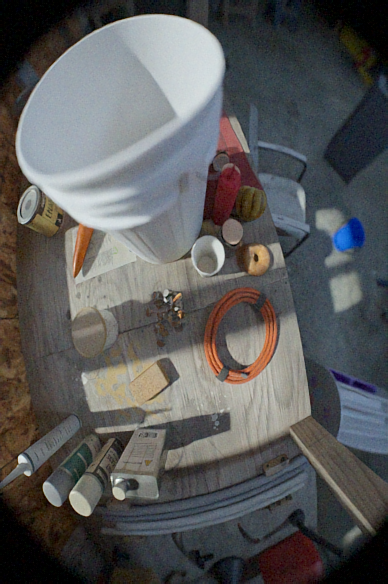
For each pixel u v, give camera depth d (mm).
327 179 1624
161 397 442
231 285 473
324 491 1308
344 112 1777
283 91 1743
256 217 438
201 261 470
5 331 383
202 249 424
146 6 1949
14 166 451
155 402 440
